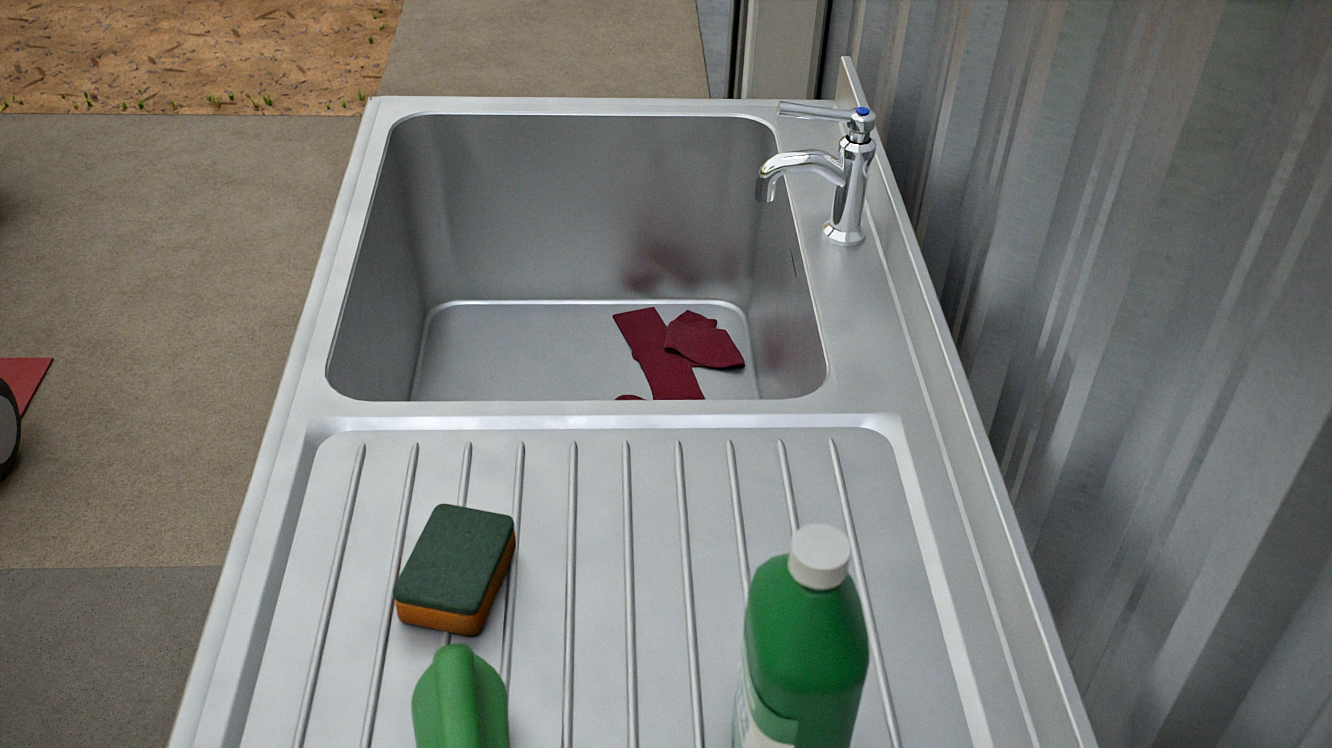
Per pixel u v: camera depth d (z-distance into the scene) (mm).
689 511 968
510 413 1040
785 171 1209
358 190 1307
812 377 1174
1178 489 743
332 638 861
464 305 1616
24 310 2562
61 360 2442
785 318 1331
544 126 1467
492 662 850
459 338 1562
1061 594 942
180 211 2873
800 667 655
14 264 2687
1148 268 749
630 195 1533
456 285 1605
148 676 1868
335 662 845
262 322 2559
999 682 844
